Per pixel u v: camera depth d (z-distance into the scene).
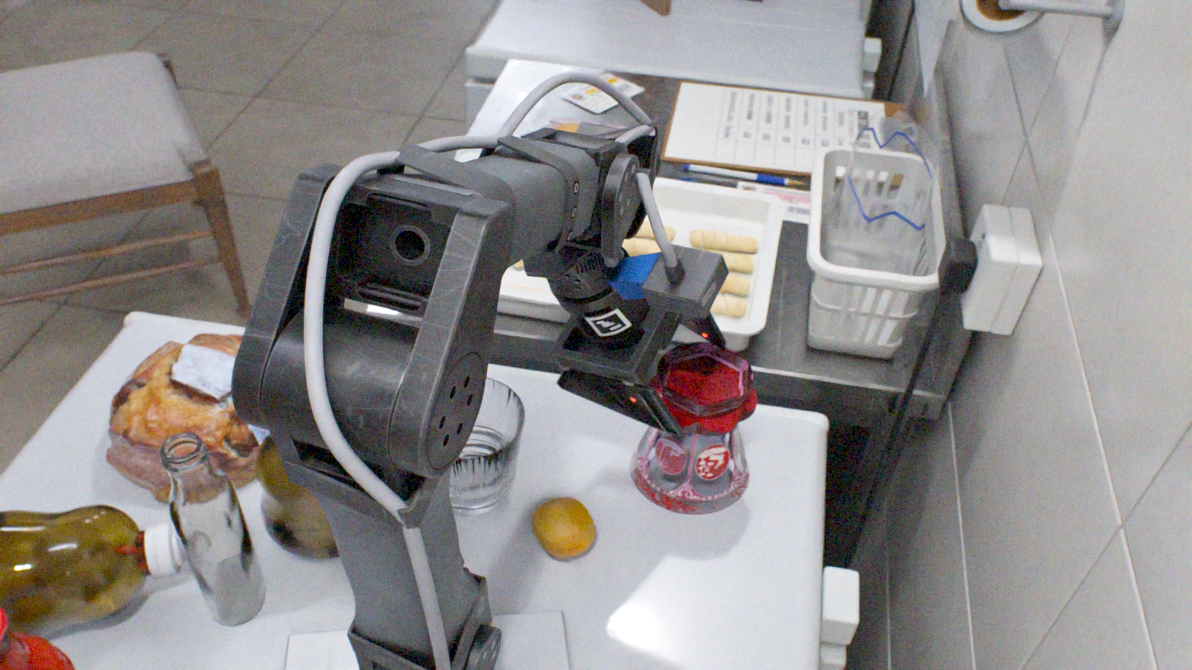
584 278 0.684
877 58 1.675
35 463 0.884
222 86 3.171
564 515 0.803
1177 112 0.604
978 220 0.877
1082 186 0.750
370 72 3.266
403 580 0.503
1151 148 0.634
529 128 1.380
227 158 2.861
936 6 1.332
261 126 2.997
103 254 2.101
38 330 2.303
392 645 0.563
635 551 0.831
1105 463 0.628
